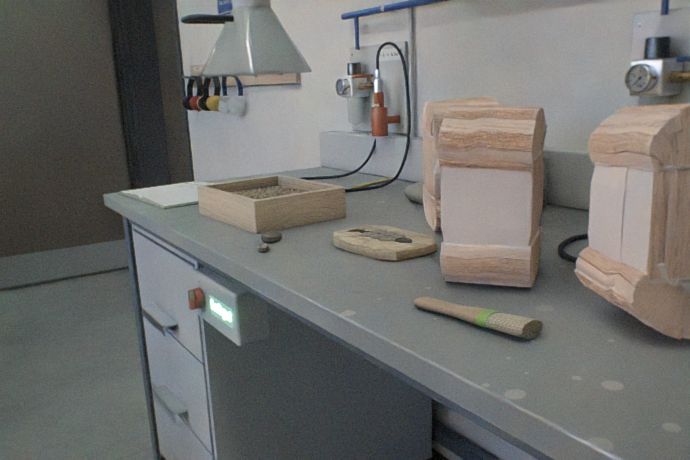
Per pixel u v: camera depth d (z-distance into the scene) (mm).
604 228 655
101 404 2331
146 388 1779
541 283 805
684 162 575
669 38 1038
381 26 1725
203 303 1173
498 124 738
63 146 3761
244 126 2566
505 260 753
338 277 866
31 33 3574
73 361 2715
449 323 688
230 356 1346
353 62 1841
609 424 478
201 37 2788
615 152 621
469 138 733
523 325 625
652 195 575
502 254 754
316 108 2077
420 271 877
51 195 3777
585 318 685
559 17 1253
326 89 2008
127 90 3910
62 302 3487
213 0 2618
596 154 658
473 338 646
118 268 4048
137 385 2469
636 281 588
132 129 3966
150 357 1706
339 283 840
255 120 2472
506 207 743
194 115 3016
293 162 2269
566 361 585
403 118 1691
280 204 1156
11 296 3629
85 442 2083
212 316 1156
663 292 593
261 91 2388
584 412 497
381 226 1079
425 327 679
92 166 3861
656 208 578
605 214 653
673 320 599
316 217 1207
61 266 3875
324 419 1517
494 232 756
